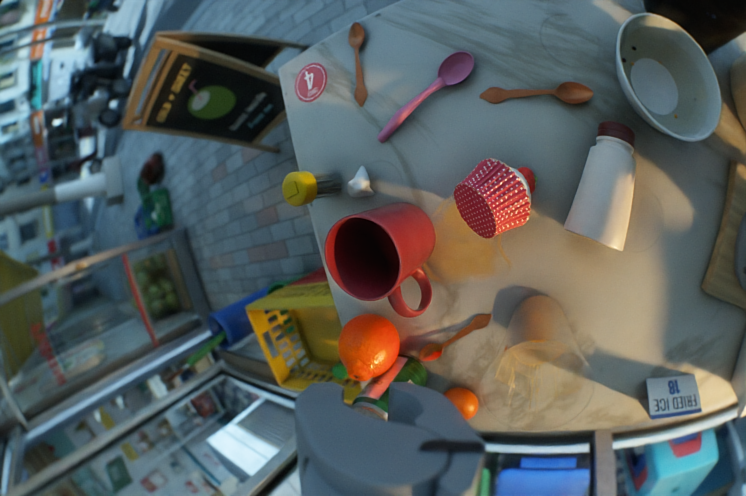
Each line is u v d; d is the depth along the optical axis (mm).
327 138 342
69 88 1410
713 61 79
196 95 751
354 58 290
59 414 856
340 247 288
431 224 306
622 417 247
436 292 334
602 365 253
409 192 313
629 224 207
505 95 230
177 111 775
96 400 1215
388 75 279
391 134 302
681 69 108
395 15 248
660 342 207
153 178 2093
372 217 236
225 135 1048
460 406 325
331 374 911
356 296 266
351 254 305
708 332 165
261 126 1094
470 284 311
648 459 440
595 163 182
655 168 175
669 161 164
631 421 240
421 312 277
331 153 346
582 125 204
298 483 927
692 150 143
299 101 344
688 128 125
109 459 1661
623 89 147
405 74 271
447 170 286
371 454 83
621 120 181
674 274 187
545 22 181
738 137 93
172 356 1937
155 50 478
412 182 308
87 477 1247
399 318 371
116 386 1405
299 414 109
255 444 961
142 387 1783
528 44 200
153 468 2149
